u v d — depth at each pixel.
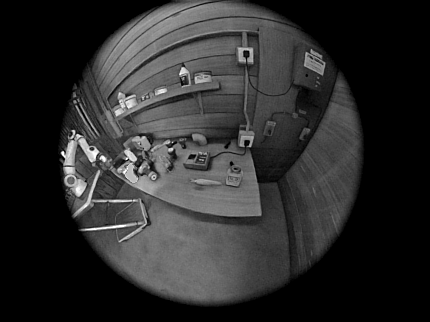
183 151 0.653
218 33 0.199
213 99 0.535
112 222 0.607
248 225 0.768
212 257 0.514
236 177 0.323
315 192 0.384
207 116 0.637
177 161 0.572
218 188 0.398
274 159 0.815
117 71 0.313
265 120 0.541
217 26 0.169
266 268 0.289
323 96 0.224
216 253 0.550
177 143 0.756
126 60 0.267
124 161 0.607
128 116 0.716
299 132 0.506
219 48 0.279
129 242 0.479
